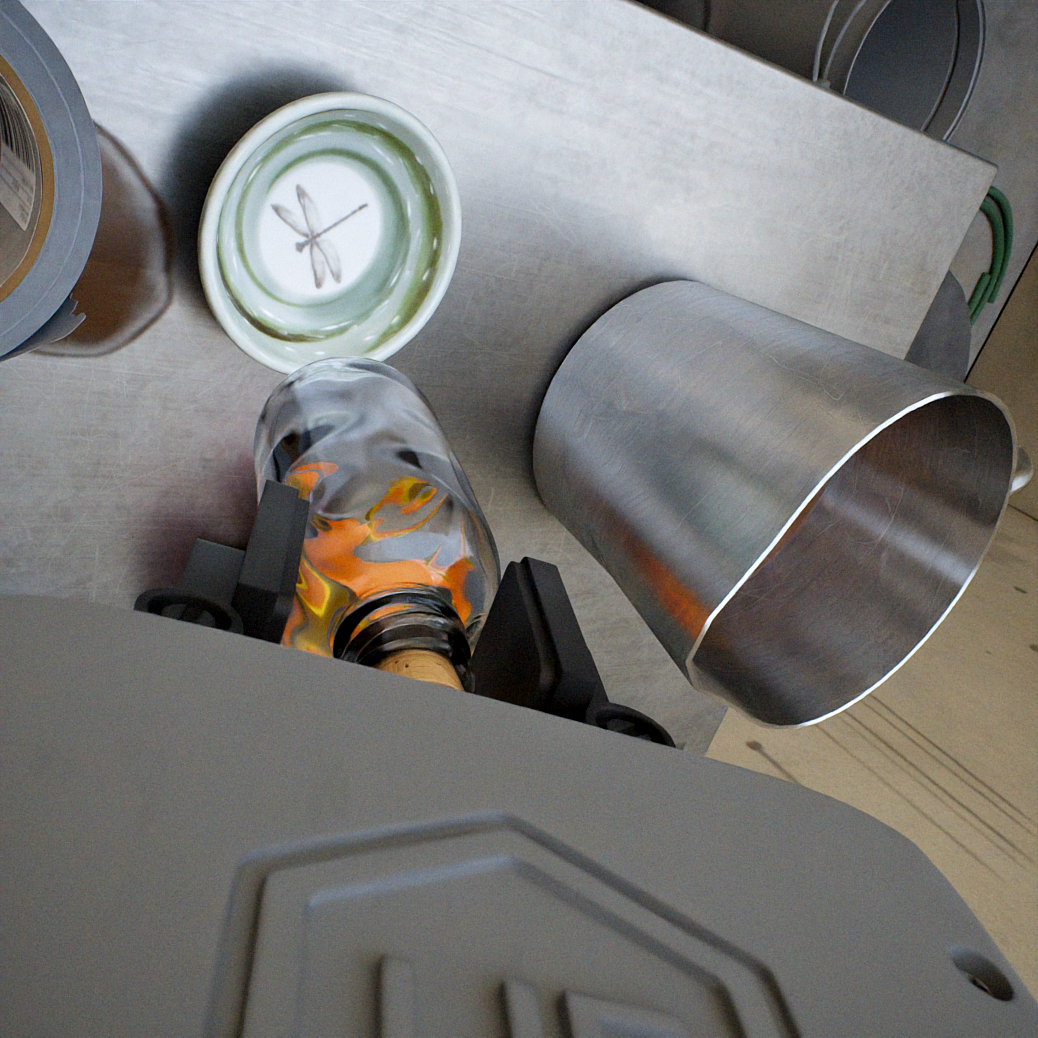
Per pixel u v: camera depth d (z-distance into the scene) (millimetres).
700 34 428
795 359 409
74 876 61
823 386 392
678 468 408
